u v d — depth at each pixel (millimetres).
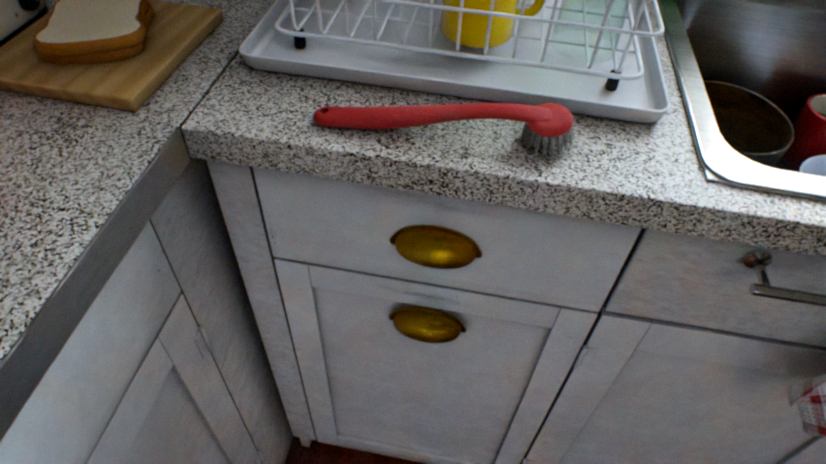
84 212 449
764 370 681
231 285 771
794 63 816
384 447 1092
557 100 552
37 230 434
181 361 653
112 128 524
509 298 668
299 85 583
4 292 393
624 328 668
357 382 920
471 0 560
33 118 530
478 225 582
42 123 526
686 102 584
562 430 899
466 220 580
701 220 494
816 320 595
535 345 743
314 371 902
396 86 578
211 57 614
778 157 737
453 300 688
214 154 546
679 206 487
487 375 825
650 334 668
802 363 656
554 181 497
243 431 906
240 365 853
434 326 706
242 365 862
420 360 828
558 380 783
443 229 593
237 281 790
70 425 466
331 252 662
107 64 570
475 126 547
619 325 666
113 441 535
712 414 795
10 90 555
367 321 775
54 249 422
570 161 516
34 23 624
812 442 794
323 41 640
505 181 504
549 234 573
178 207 595
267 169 579
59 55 560
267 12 644
